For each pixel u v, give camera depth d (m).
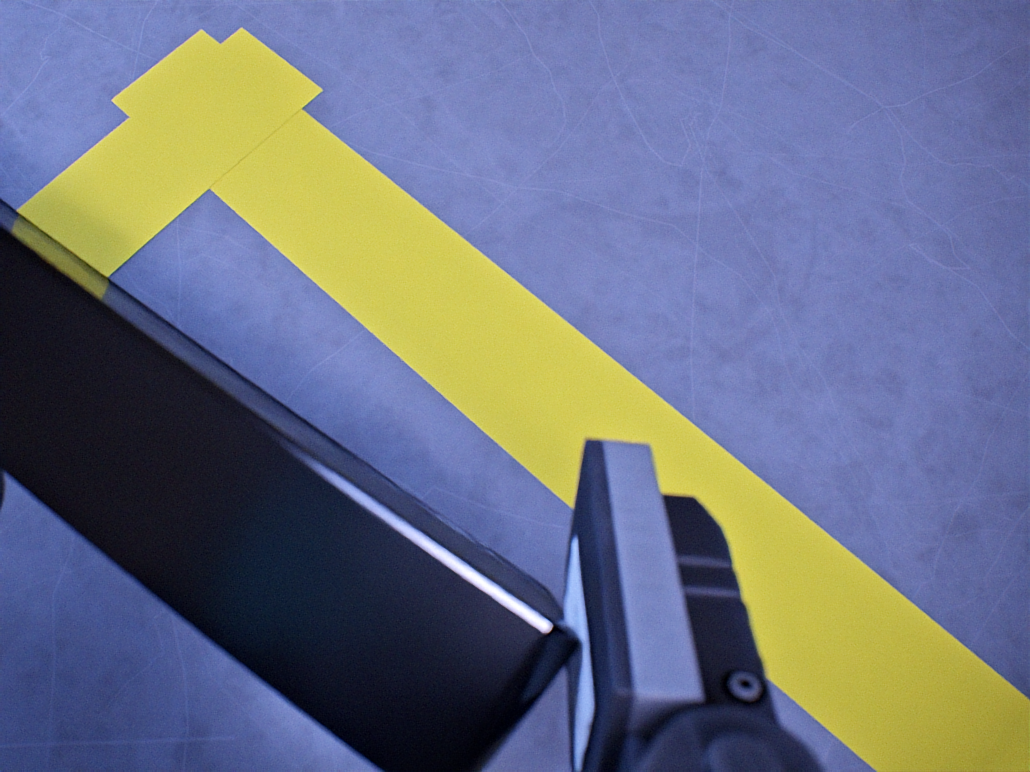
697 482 0.190
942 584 0.179
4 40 0.250
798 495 0.189
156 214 0.222
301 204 0.223
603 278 0.213
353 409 0.200
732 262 0.214
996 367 0.200
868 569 0.181
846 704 0.169
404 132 0.232
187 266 0.216
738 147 0.229
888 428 0.195
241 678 0.175
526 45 0.244
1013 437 0.193
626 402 0.199
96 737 0.170
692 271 0.213
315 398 0.201
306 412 0.200
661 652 0.067
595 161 0.227
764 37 0.245
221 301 0.212
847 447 0.193
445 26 0.248
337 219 0.221
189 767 0.167
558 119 0.233
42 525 0.189
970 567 0.180
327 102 0.237
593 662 0.075
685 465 0.192
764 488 0.189
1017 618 0.175
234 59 0.244
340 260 0.216
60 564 0.185
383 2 0.252
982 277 0.211
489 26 0.248
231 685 0.174
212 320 0.210
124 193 0.225
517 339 0.206
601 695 0.069
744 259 0.214
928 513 0.186
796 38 0.245
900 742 0.166
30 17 0.253
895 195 0.222
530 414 0.198
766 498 0.188
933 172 0.224
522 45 0.244
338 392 0.201
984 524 0.184
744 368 0.202
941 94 0.236
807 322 0.207
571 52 0.243
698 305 0.209
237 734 0.170
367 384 0.202
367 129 0.233
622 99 0.236
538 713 0.171
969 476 0.189
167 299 0.212
